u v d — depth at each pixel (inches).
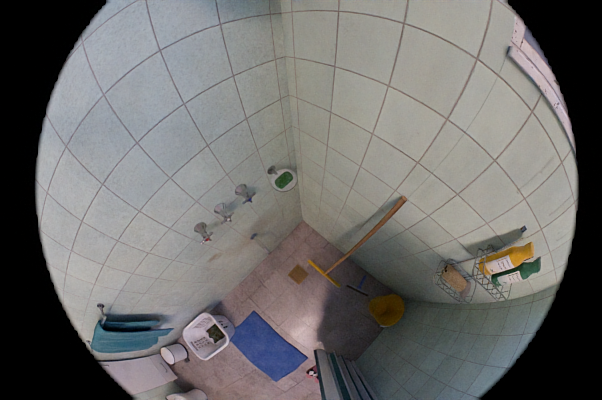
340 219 38.58
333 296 50.38
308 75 16.34
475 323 11.69
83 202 4.53
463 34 3.60
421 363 15.09
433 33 5.29
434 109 9.55
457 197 12.30
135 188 10.38
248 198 23.95
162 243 16.39
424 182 14.95
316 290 51.82
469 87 6.02
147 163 10.69
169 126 11.01
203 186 18.70
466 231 13.06
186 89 10.32
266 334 42.12
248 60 13.16
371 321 43.90
